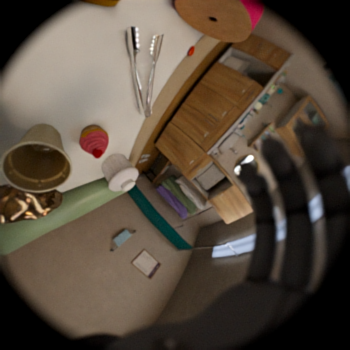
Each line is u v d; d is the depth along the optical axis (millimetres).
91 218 941
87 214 934
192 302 393
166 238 1432
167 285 743
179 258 1220
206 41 68
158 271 892
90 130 110
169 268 999
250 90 494
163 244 1311
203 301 352
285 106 450
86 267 458
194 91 858
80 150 138
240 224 1124
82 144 110
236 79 524
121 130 194
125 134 215
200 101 875
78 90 60
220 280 519
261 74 377
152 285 676
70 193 165
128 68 82
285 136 568
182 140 1167
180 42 66
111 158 224
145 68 97
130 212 1427
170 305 437
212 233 1537
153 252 1115
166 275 881
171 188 1728
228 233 1188
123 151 263
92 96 84
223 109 767
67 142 102
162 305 444
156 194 2106
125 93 122
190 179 1270
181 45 73
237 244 813
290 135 467
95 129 117
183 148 1195
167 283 772
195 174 1205
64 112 66
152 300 480
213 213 1772
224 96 697
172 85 170
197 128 1022
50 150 77
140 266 843
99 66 53
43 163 62
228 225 1362
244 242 746
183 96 993
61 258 325
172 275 912
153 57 80
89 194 212
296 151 477
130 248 987
